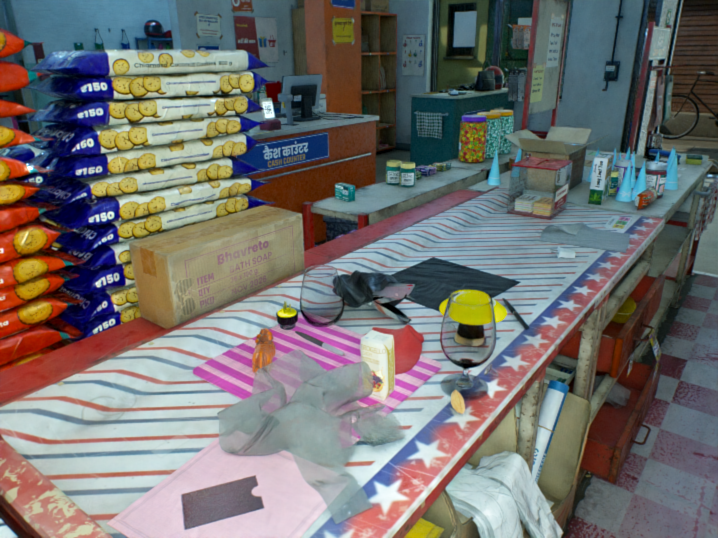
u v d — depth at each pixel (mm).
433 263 1427
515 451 1096
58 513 627
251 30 5808
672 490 1738
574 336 1482
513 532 945
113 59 1042
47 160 1080
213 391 896
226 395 885
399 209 1909
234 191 1345
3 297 986
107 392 866
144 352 955
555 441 1491
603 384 1710
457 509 965
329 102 4381
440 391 890
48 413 807
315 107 3923
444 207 1945
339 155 3814
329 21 4185
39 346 1049
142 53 1093
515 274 1354
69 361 988
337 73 4382
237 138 1325
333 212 1846
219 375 937
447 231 1653
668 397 2203
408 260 1452
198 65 1190
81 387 856
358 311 1168
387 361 838
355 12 4395
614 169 2124
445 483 729
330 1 4144
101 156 1078
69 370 960
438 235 1615
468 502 934
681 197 2072
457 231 1677
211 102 1239
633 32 5706
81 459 748
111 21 7800
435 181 2245
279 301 1159
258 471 722
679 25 9104
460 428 802
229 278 1145
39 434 783
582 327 1417
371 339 841
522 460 1056
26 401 823
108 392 867
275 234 1222
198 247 1066
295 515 652
